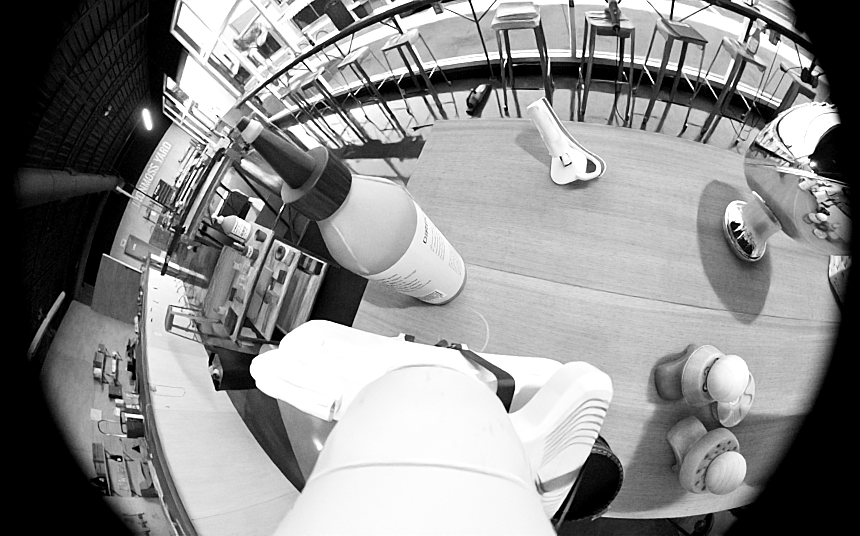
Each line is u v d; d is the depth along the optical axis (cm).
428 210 42.0
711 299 17.2
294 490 106.3
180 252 505.3
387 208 17.1
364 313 38.3
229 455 103.4
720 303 16.2
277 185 304.3
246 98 316.5
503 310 30.2
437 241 23.6
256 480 95.4
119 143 368.1
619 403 18.6
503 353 27.7
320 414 8.1
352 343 14.0
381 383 7.8
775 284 10.4
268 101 668.8
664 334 19.4
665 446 12.5
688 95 117.9
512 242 33.7
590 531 43.2
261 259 124.2
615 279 25.4
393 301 37.2
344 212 15.4
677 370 14.9
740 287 14.8
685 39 63.2
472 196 39.7
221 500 56.3
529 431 6.4
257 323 140.2
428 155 47.9
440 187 43.1
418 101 245.9
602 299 25.2
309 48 214.4
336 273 186.3
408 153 212.3
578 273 28.0
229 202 315.0
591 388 6.4
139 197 531.5
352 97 317.4
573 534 46.3
